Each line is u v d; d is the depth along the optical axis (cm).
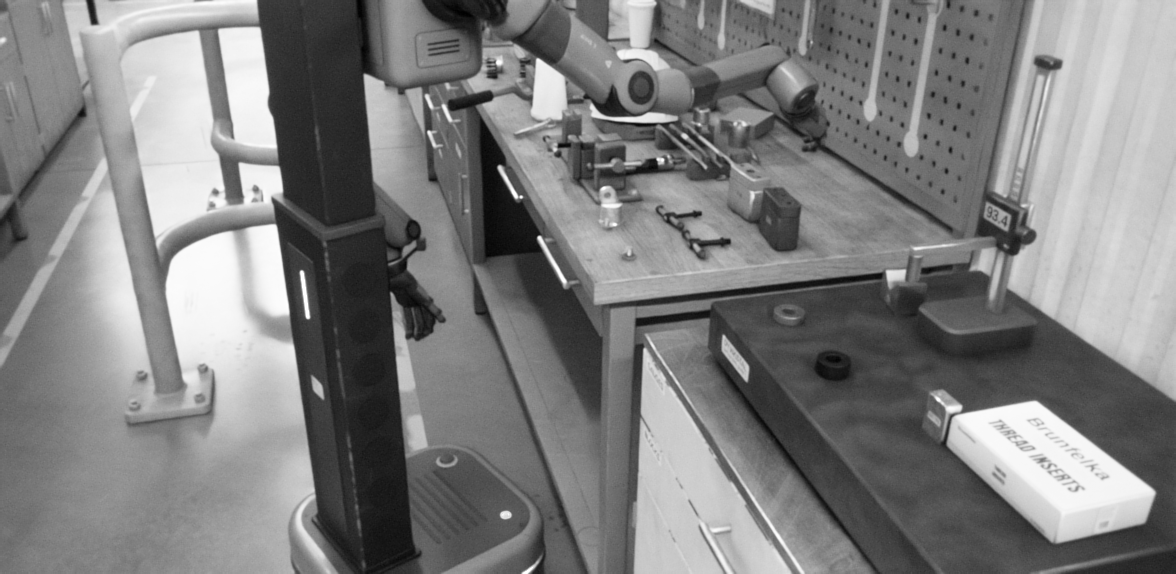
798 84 168.0
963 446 103.9
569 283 170.5
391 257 200.7
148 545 227.2
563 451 228.2
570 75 148.7
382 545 182.7
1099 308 143.4
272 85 154.8
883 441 107.7
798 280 159.6
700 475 129.2
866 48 186.4
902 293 133.4
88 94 587.0
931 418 107.9
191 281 354.8
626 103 151.8
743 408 129.4
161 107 562.4
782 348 126.3
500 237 334.5
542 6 139.1
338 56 143.4
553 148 184.2
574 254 160.9
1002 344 126.3
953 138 163.1
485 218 329.9
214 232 307.6
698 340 146.0
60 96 490.3
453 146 361.3
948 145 164.7
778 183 191.0
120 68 239.9
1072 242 147.1
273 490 245.9
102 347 310.8
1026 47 151.8
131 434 267.6
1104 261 140.8
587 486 216.4
